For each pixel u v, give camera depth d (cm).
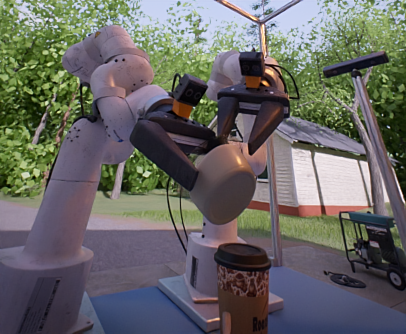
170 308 40.2
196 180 21.9
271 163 78.8
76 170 37.3
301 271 313.6
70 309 30.2
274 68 46.7
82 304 36.9
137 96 41.1
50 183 36.7
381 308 45.7
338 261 368.6
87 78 54.6
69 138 39.7
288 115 37.5
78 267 32.0
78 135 39.7
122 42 50.8
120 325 34.7
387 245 302.8
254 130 31.3
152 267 289.0
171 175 22.9
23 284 28.4
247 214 860.7
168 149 24.1
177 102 35.6
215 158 23.8
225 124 33.4
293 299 46.7
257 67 39.1
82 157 38.3
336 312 43.0
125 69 45.1
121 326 34.5
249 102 39.6
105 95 39.9
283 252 394.9
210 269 43.1
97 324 32.4
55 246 32.3
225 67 62.8
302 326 37.9
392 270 286.4
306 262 352.1
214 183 22.0
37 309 27.8
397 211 47.2
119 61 46.2
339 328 38.2
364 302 47.7
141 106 38.6
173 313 38.8
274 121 33.5
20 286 28.3
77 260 33.1
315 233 550.3
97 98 39.6
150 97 39.4
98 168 39.9
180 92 34.9
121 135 37.6
